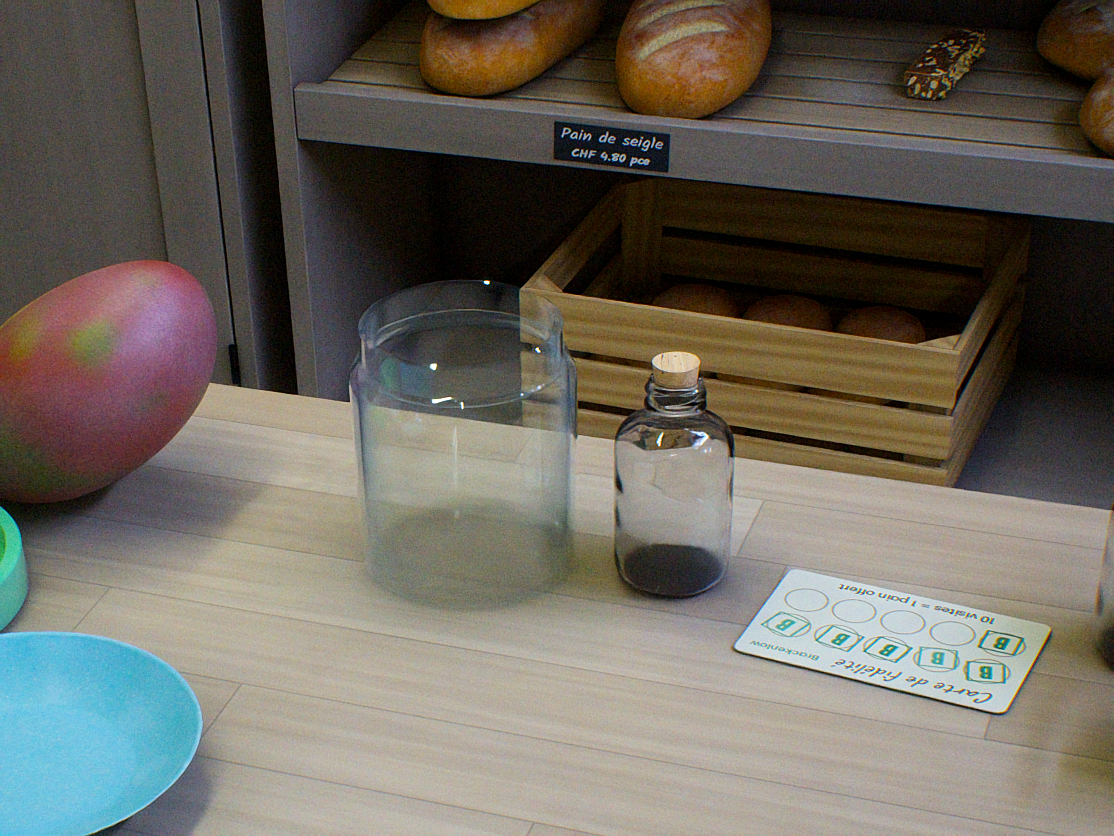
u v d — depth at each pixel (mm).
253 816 754
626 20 2161
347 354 2433
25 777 771
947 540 868
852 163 2016
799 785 753
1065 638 813
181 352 862
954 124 2074
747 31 2114
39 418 855
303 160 2226
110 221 2348
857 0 2296
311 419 967
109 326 853
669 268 2530
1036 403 2390
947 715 780
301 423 964
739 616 834
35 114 2300
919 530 874
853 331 2340
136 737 784
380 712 797
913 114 2097
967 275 2396
